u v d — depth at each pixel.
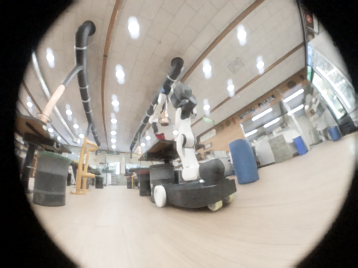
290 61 1.995
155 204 0.887
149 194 1.475
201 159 5.769
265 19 1.151
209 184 0.624
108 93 2.504
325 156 0.628
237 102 3.839
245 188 0.932
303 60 1.840
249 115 3.972
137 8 0.973
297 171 0.728
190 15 1.237
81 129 3.733
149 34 1.459
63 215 0.279
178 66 1.952
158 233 0.326
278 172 1.137
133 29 1.290
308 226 0.116
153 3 0.960
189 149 1.028
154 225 0.408
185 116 1.184
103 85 2.149
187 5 1.067
